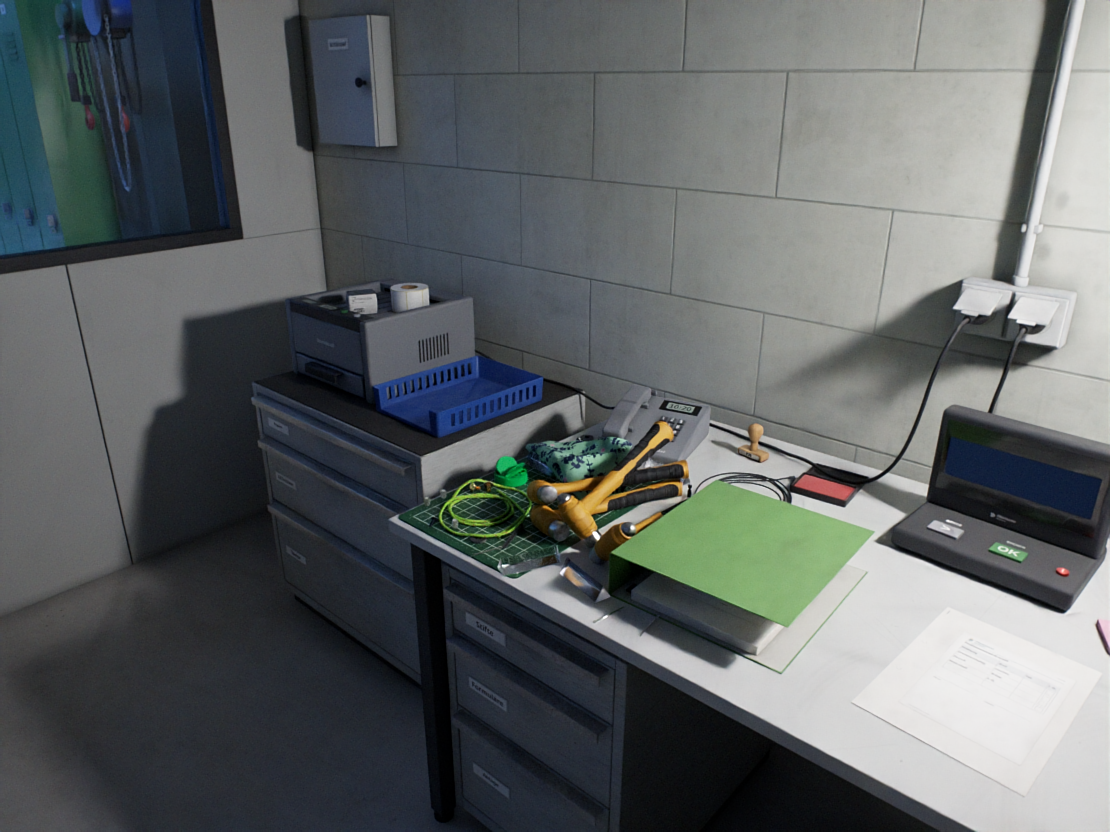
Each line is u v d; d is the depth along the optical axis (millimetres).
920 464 1656
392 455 1835
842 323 1684
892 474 1636
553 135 2055
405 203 2522
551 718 1401
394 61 2374
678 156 1832
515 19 2032
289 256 2806
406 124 2416
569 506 1345
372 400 2035
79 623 2364
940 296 1537
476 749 1601
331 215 2807
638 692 1281
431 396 2085
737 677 1070
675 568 1173
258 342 2800
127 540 2629
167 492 2688
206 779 1832
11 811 1740
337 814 1747
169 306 2537
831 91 1566
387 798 1788
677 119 1807
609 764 1328
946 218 1491
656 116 1841
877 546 1378
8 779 1822
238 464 2861
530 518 1460
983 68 1383
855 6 1492
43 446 2361
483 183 2270
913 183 1513
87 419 2436
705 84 1738
